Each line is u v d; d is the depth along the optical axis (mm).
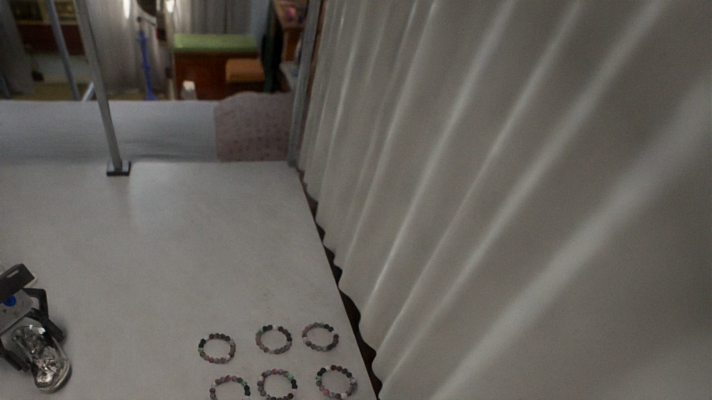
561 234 284
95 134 1862
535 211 297
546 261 297
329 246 775
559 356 278
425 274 442
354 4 610
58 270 727
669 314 215
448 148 394
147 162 1699
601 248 241
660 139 218
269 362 606
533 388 304
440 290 425
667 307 215
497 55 325
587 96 253
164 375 588
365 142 598
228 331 643
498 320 349
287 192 904
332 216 729
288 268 742
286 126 1705
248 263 749
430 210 434
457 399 389
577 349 266
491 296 356
